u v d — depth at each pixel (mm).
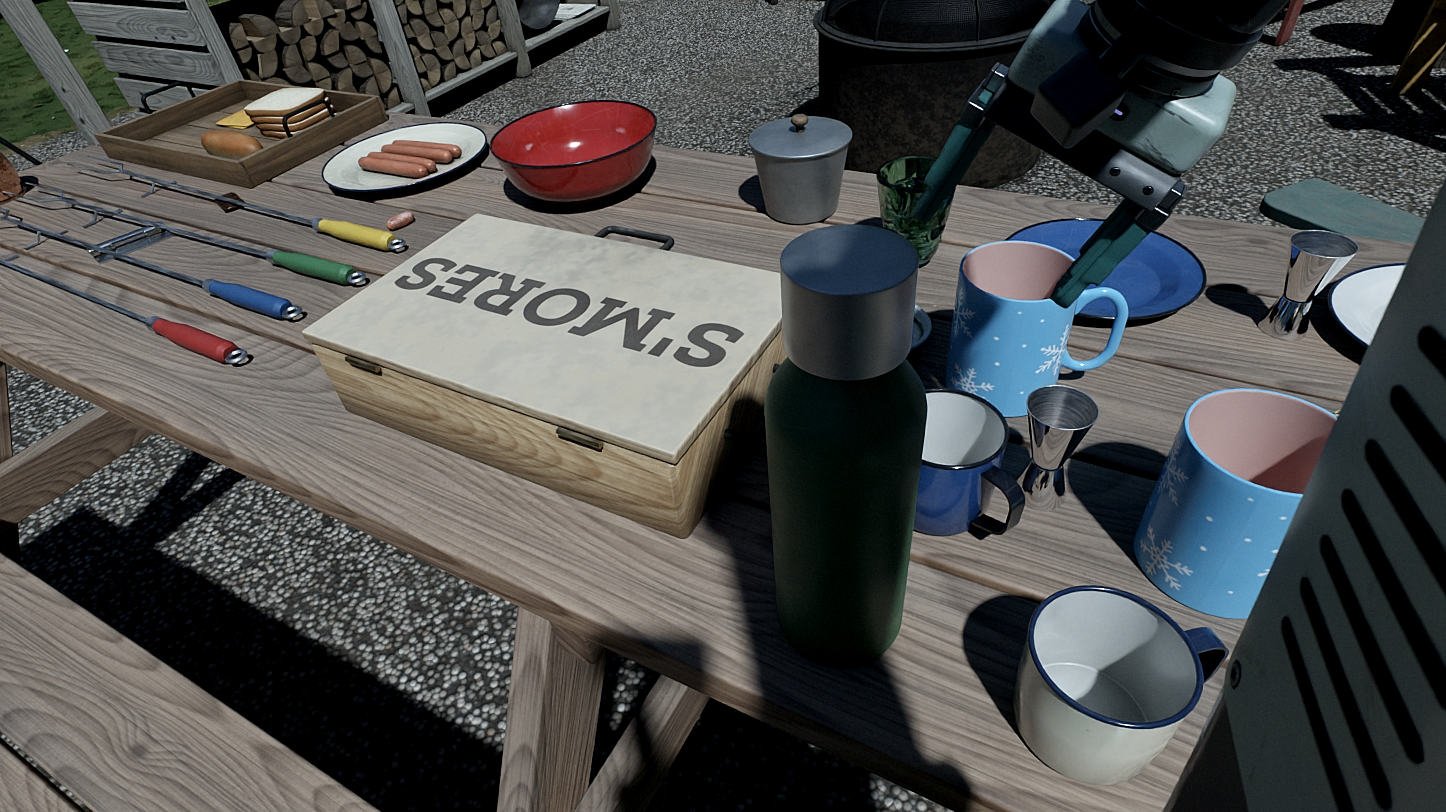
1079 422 559
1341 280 738
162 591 1595
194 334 862
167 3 3139
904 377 381
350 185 1159
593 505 636
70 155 1442
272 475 716
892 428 375
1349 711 82
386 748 1287
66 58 2786
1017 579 545
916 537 582
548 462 627
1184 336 729
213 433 762
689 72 3796
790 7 4522
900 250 351
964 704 479
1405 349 83
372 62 3274
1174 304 740
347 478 693
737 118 3270
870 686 494
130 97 3083
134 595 1595
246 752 833
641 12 4769
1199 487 465
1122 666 468
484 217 847
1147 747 396
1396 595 77
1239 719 111
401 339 678
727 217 1000
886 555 435
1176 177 357
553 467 628
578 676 727
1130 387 682
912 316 357
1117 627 456
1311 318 730
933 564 568
